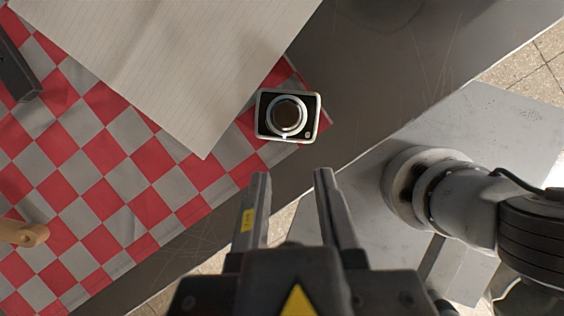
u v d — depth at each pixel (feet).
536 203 0.604
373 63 0.728
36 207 0.886
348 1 0.706
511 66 3.153
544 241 0.563
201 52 0.753
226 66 0.754
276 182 0.809
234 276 0.227
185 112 0.786
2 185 0.882
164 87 0.779
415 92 0.732
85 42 0.775
